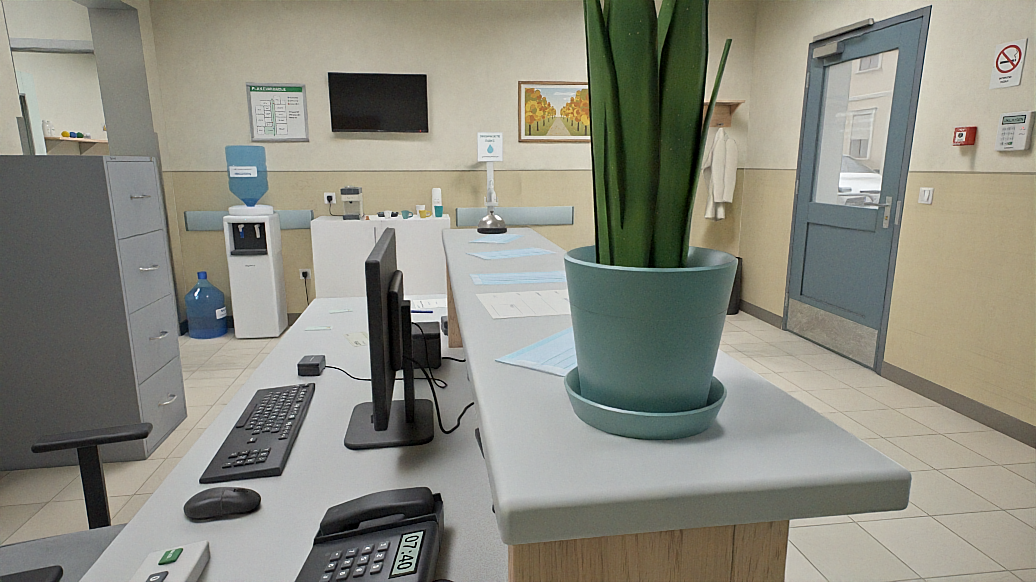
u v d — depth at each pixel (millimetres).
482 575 825
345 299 2480
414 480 1070
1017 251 2826
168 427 2911
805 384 3551
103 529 1403
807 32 4285
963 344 3120
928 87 3285
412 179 4781
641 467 393
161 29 4322
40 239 2441
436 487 1047
